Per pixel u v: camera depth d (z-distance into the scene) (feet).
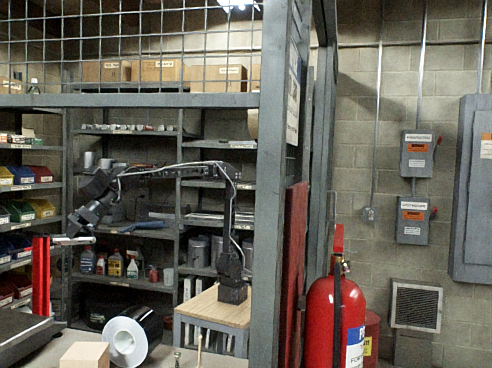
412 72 8.929
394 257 9.234
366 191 9.319
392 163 9.136
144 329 3.158
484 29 8.313
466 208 8.349
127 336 3.400
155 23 10.495
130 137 10.867
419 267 9.103
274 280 2.423
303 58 3.593
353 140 9.336
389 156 9.146
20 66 9.949
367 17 9.111
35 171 9.029
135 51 10.578
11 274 9.118
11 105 2.908
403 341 8.964
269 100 2.373
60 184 9.459
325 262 9.362
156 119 10.635
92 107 2.773
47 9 10.467
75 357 2.801
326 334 2.846
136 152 10.842
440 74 8.778
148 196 10.617
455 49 8.673
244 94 2.445
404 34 8.926
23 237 8.974
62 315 9.776
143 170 3.732
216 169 4.537
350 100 9.306
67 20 11.194
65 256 10.225
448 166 8.835
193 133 10.376
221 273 5.058
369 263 9.399
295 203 2.725
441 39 8.738
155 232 9.254
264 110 2.384
